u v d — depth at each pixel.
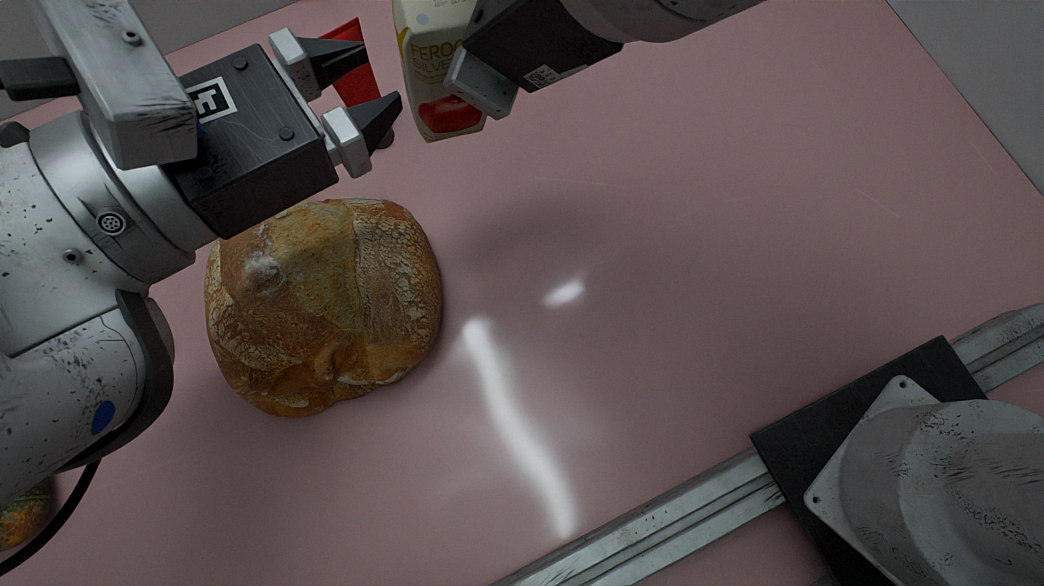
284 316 0.401
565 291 0.503
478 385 0.483
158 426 0.478
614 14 0.173
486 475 0.464
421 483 0.463
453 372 0.486
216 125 0.246
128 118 0.168
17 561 0.206
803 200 0.521
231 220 0.260
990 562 0.320
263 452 0.471
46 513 0.449
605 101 0.551
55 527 0.224
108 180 0.218
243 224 0.268
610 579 0.405
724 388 0.478
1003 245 0.507
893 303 0.495
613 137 0.541
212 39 0.577
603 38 0.199
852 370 0.480
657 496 0.453
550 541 0.450
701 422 0.472
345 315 0.415
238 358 0.416
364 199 0.462
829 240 0.511
